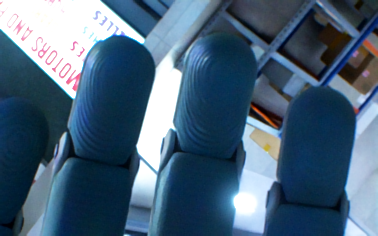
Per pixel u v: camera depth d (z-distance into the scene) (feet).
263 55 19.378
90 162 0.569
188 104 0.590
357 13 24.680
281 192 0.606
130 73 0.550
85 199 0.567
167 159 0.610
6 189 0.519
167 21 20.005
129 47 0.553
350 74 23.634
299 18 19.116
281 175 0.601
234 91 0.581
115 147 0.568
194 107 0.588
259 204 29.310
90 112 0.560
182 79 0.599
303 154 0.585
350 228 35.003
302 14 19.082
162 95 20.968
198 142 0.594
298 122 0.583
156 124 21.678
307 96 0.585
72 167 0.570
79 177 0.568
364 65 23.482
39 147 0.517
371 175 34.800
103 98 0.555
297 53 23.958
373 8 22.229
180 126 0.599
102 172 0.568
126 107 0.558
